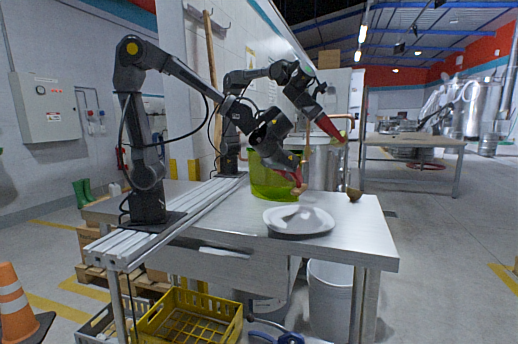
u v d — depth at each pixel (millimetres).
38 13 3103
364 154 3808
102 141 4023
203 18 1182
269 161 649
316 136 2249
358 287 985
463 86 9629
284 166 654
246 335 1178
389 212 3080
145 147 589
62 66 3397
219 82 1461
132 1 4429
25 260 2230
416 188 4004
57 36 3319
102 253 522
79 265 1885
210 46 1203
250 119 584
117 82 566
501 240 2357
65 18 3401
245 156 1917
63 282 1914
